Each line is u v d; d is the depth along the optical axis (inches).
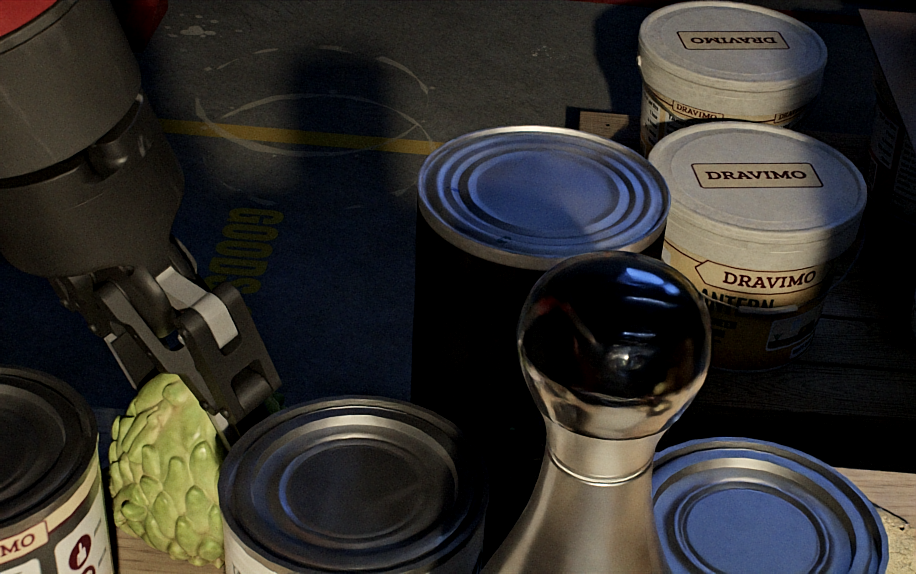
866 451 82.64
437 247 22.07
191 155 104.67
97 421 29.33
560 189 22.89
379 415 23.07
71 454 21.78
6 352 85.19
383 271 94.81
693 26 92.36
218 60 116.82
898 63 89.67
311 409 23.17
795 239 73.39
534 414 22.99
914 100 85.76
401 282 93.97
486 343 22.33
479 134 24.05
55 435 22.36
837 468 29.92
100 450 28.65
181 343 23.29
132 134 20.82
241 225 97.83
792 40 91.81
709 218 73.74
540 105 114.88
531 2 130.46
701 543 21.51
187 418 24.64
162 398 24.93
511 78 118.23
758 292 75.91
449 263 21.97
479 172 23.11
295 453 22.46
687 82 87.46
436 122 111.37
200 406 23.39
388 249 96.92
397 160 106.34
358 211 100.39
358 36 122.25
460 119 112.04
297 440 22.69
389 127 110.18
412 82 116.34
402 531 21.22
